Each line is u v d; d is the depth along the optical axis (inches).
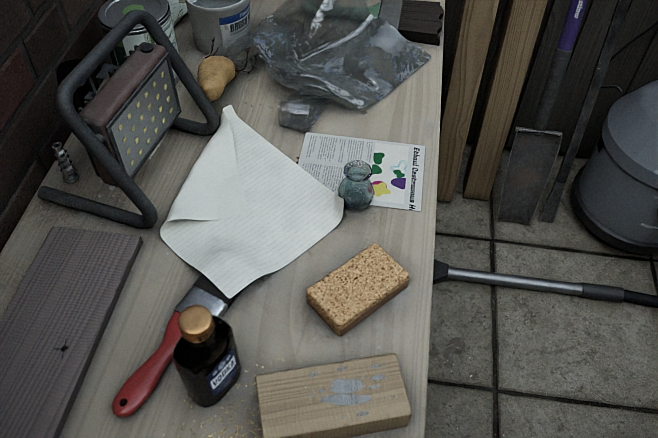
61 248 29.45
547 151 63.43
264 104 36.82
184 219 31.04
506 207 68.52
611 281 64.30
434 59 39.95
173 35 36.20
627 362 58.30
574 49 63.18
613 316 61.57
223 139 33.74
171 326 26.62
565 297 62.91
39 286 28.05
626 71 64.38
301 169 33.36
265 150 34.26
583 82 66.36
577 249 67.02
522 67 57.85
